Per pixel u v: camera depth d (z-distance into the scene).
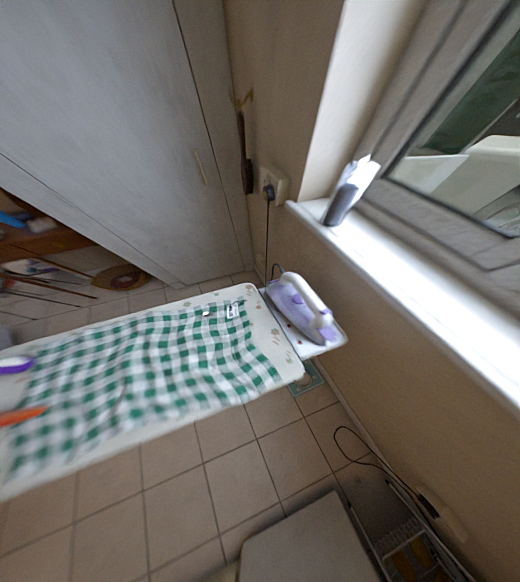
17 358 0.319
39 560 0.682
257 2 0.266
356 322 0.448
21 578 0.659
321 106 0.254
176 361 0.335
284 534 0.651
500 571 0.399
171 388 0.309
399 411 0.466
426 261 0.312
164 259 1.020
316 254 0.467
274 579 0.540
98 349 0.349
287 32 0.246
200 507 0.760
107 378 0.319
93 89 0.377
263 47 0.297
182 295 1.408
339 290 0.449
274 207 0.567
